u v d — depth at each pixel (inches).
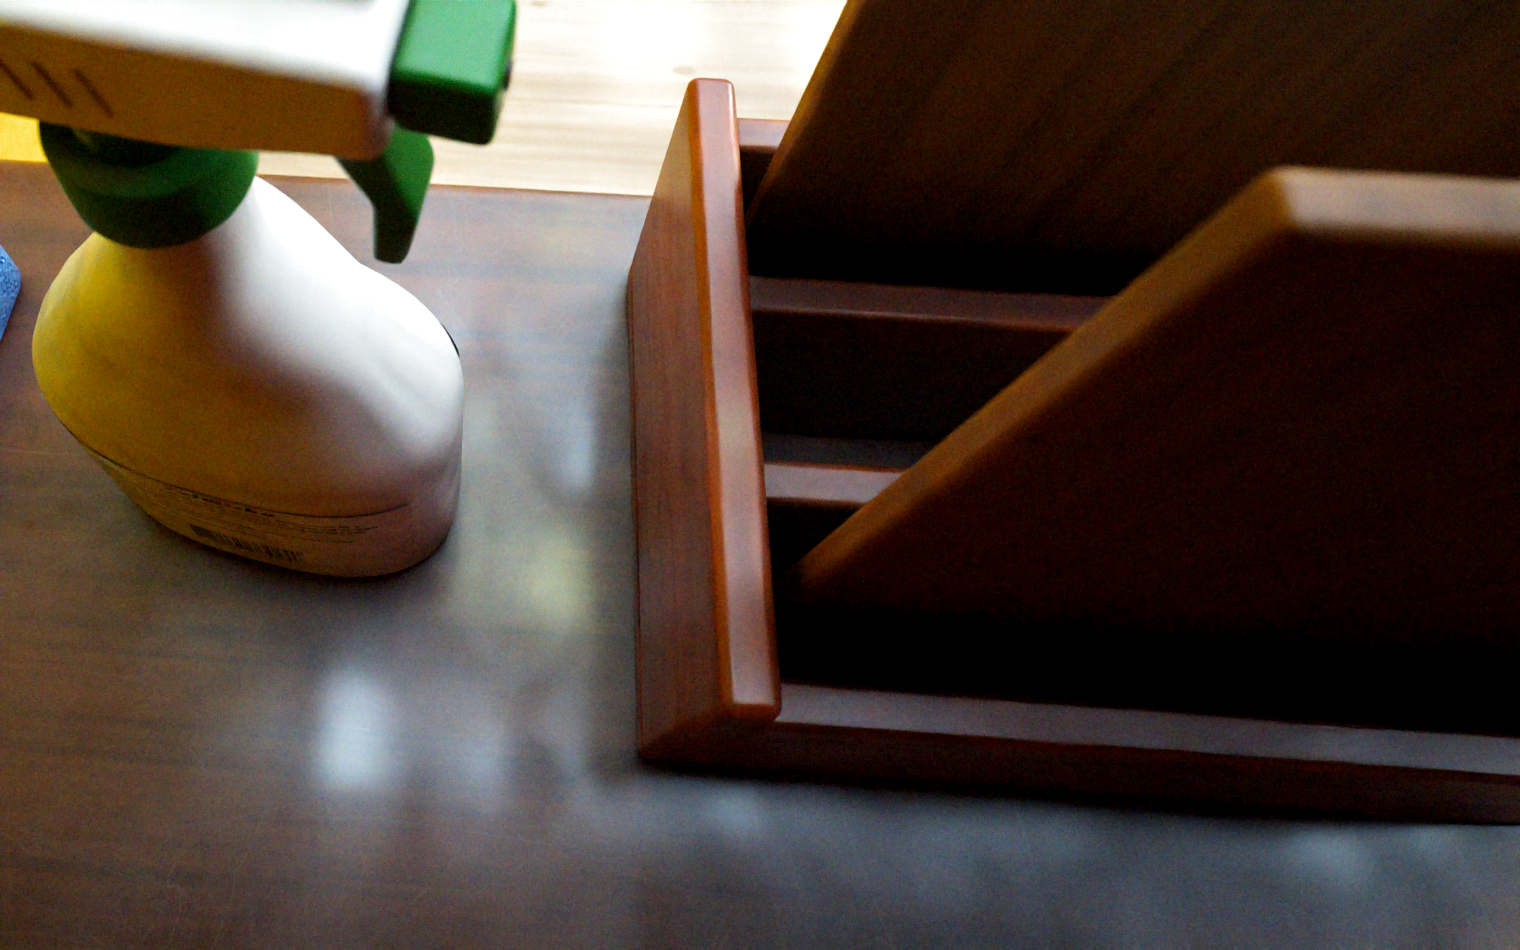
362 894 12.93
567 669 14.05
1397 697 12.47
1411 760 9.80
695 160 11.90
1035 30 9.30
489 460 15.31
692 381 11.27
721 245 11.38
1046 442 6.25
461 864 13.06
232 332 9.39
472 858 13.09
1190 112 10.11
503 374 15.89
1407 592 8.52
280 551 13.47
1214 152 10.62
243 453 10.81
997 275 13.03
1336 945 12.63
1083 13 9.08
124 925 12.80
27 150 38.05
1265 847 13.08
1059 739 9.90
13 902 12.92
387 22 6.24
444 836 13.20
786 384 13.53
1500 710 13.07
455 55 6.21
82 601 14.48
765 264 13.18
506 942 12.70
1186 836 13.14
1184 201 11.39
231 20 6.24
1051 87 9.94
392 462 11.03
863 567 9.01
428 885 12.97
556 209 17.13
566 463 15.28
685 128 12.36
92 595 14.51
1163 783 11.71
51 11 6.35
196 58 6.21
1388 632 9.73
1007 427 6.31
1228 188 11.13
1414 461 6.12
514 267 16.68
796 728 9.98
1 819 13.32
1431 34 9.02
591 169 56.58
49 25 6.34
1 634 14.30
